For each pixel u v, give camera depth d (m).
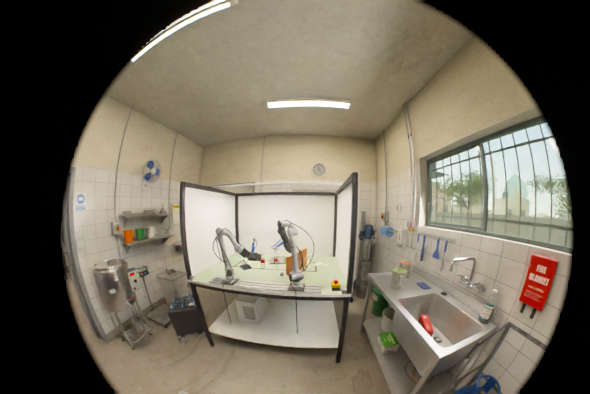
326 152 2.774
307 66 1.023
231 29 0.420
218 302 2.191
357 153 2.784
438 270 1.222
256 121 2.084
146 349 0.791
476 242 0.792
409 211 1.790
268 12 0.343
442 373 0.742
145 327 0.939
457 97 0.670
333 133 2.615
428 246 1.409
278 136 2.699
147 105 0.829
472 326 0.616
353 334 1.714
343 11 0.361
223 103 1.446
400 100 1.394
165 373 0.669
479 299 0.693
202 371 0.895
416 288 1.221
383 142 2.386
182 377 0.730
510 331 0.359
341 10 0.353
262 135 2.619
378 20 0.391
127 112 0.652
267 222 2.163
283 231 1.341
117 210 0.944
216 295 2.397
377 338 1.389
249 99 1.491
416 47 0.548
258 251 2.224
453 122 0.832
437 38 0.357
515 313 0.367
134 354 0.628
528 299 0.292
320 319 1.739
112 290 0.631
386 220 2.397
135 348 0.705
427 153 1.309
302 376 1.095
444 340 0.805
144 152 1.218
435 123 1.065
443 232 1.182
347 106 1.660
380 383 0.957
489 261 0.658
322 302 2.140
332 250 2.225
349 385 0.983
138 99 0.639
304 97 1.560
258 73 1.053
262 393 0.852
